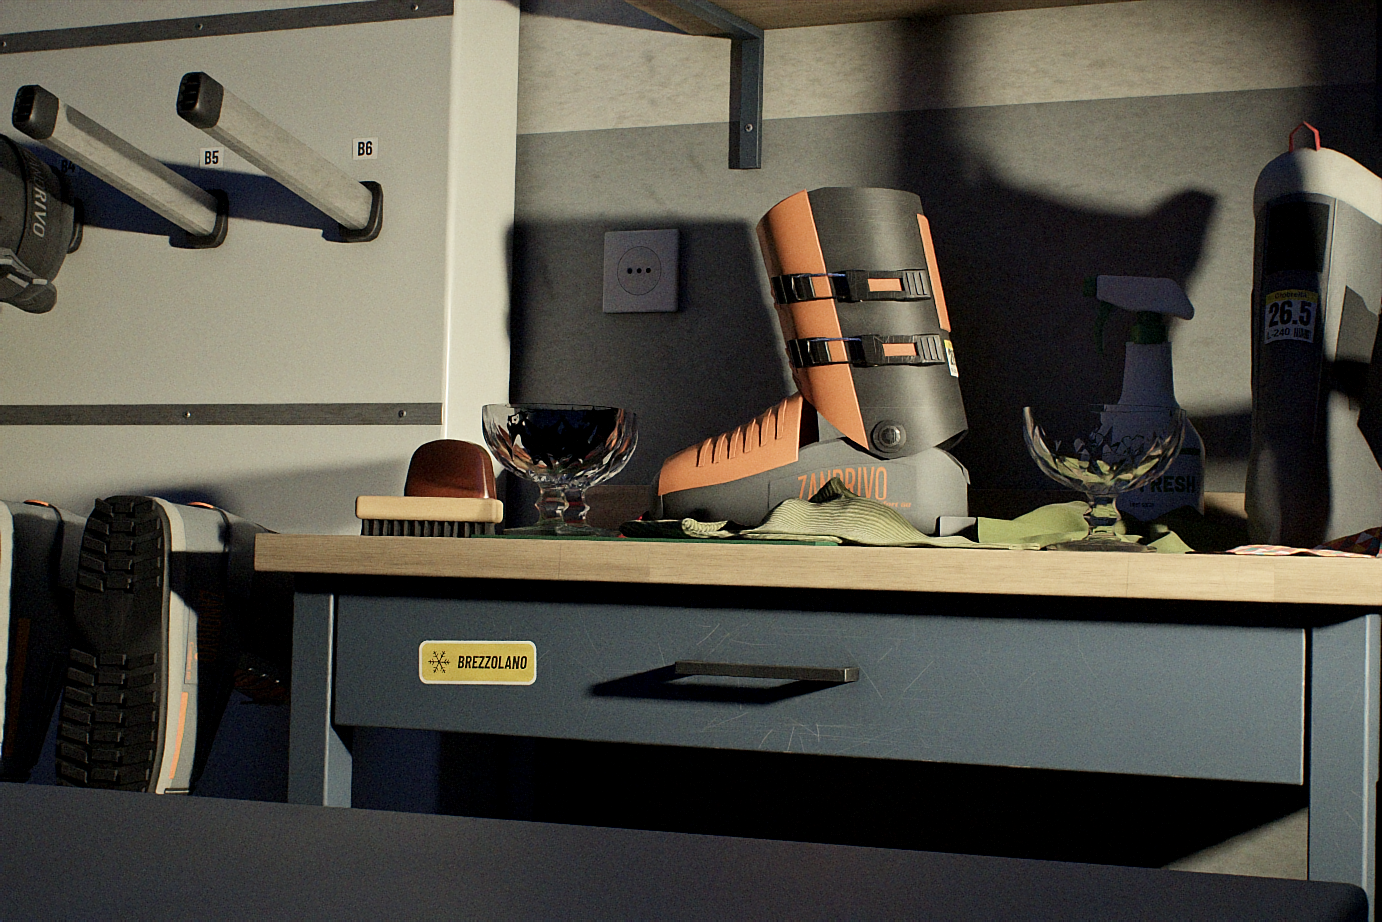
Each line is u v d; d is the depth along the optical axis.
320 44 2.436
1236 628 1.655
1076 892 0.506
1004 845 2.241
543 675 1.887
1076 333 2.234
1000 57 2.279
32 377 2.577
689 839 0.583
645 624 1.850
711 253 2.399
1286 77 2.161
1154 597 1.649
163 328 2.505
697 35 2.418
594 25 2.469
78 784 2.054
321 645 1.975
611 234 2.439
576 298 2.463
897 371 2.056
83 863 0.512
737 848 0.567
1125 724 1.685
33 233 2.425
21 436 2.580
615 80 2.456
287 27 2.453
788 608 1.800
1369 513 1.875
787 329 2.100
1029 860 0.558
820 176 2.352
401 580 1.950
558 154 2.480
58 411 2.558
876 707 1.766
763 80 2.384
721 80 2.404
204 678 2.077
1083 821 2.209
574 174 2.471
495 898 0.476
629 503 2.389
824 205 2.071
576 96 2.474
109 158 2.316
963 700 1.737
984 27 2.287
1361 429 2.118
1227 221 2.178
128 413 2.517
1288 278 1.848
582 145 2.468
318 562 1.944
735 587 2.298
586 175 2.464
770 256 2.103
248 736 2.435
